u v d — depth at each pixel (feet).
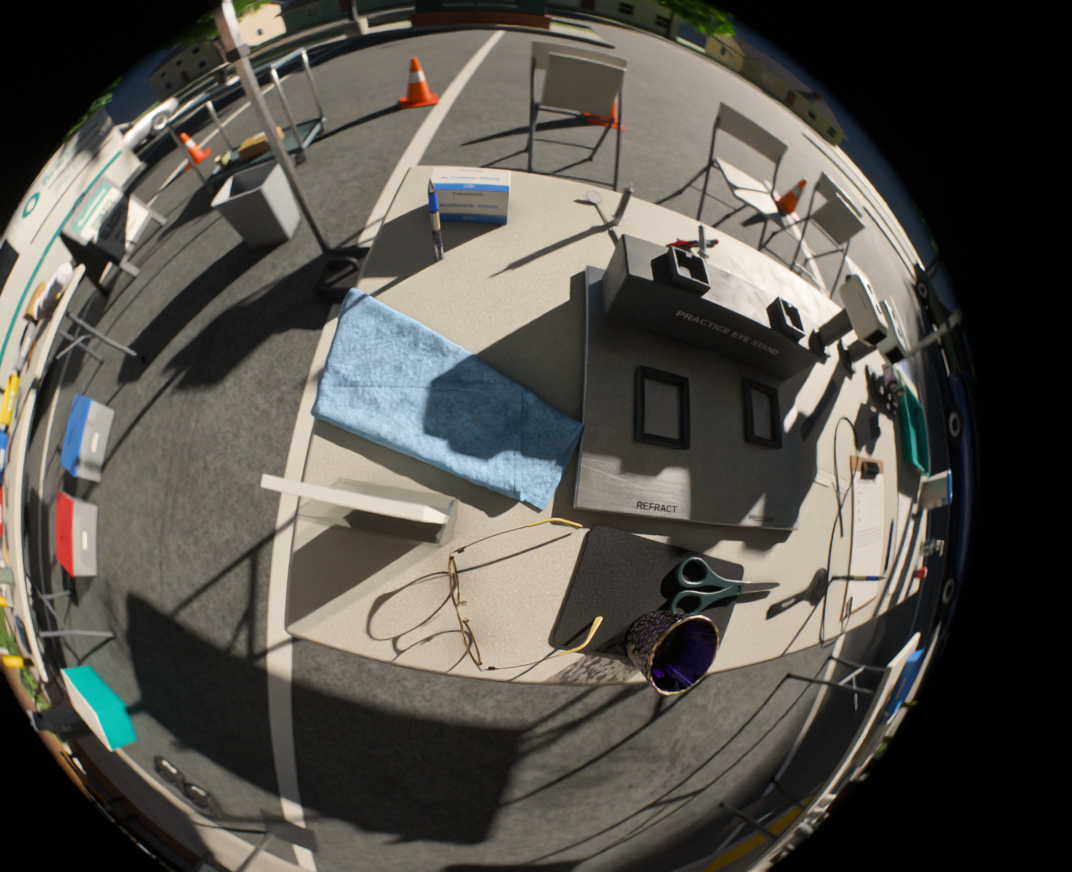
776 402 1.278
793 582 1.183
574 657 1.187
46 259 2.629
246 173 3.398
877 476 1.237
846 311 1.052
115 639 3.292
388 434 1.314
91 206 2.427
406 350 1.403
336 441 1.356
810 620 1.126
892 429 1.308
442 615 1.231
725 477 1.259
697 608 1.167
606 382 1.340
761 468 1.260
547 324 1.432
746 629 1.160
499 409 1.344
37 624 2.958
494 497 1.307
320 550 1.280
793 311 1.050
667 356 1.360
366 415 1.341
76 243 2.689
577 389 1.377
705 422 1.304
